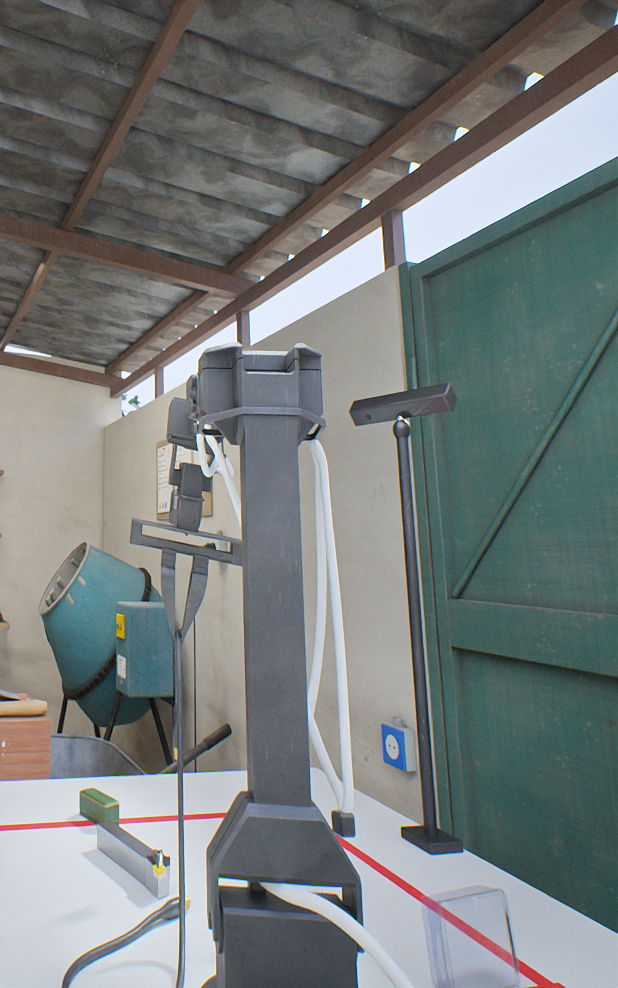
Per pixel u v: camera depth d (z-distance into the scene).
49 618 3.202
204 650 3.074
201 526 3.189
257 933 0.417
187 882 0.807
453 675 1.726
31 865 0.834
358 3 1.720
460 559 1.764
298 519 0.464
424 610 1.831
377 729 1.963
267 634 0.452
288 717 0.443
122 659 2.762
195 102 2.113
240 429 0.481
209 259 3.079
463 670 1.732
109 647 3.045
